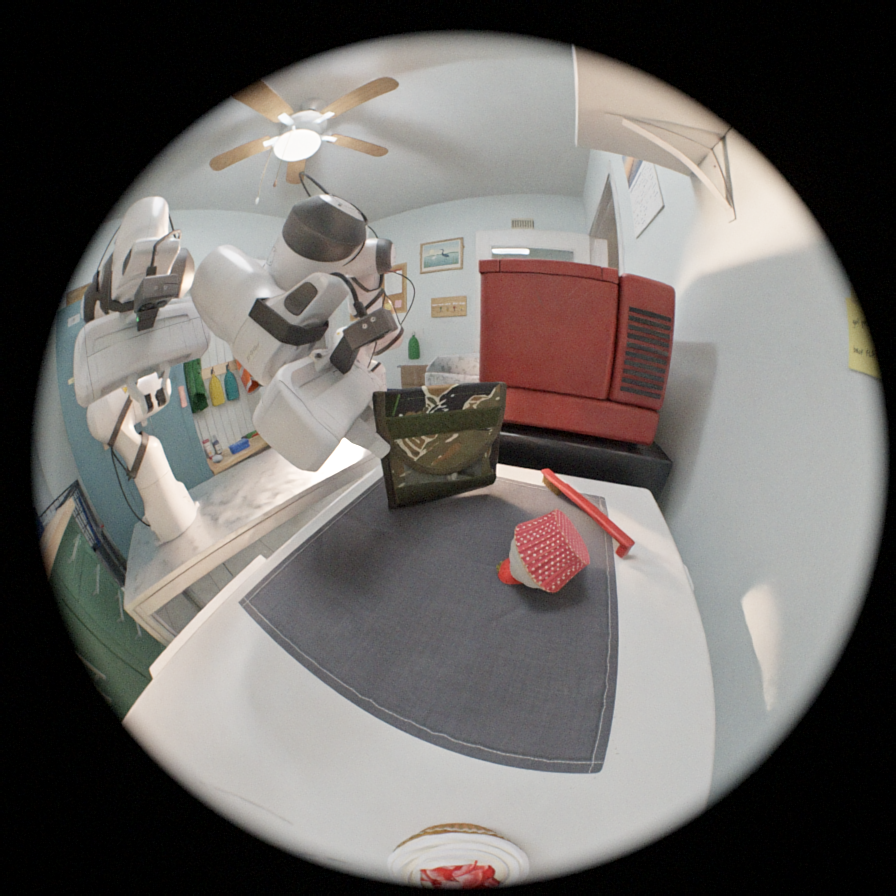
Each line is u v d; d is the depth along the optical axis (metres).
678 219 0.211
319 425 0.147
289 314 0.150
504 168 0.918
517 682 0.121
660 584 0.176
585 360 0.365
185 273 0.123
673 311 0.261
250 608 0.146
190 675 0.057
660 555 0.210
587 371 0.372
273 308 0.142
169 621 0.458
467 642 0.153
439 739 0.084
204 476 1.008
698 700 0.058
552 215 1.307
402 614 0.174
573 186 0.981
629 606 0.164
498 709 0.104
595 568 0.210
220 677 0.075
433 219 1.614
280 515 0.462
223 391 1.313
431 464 0.278
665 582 0.176
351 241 0.171
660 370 0.314
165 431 0.698
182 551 0.264
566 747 0.069
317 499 0.552
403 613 0.175
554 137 0.474
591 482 0.357
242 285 0.124
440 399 0.251
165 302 0.075
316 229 0.136
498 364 0.422
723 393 0.240
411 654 0.142
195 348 0.154
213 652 0.091
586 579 0.199
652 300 0.269
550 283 0.325
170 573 0.208
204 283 0.100
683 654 0.102
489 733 0.088
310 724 0.076
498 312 0.379
